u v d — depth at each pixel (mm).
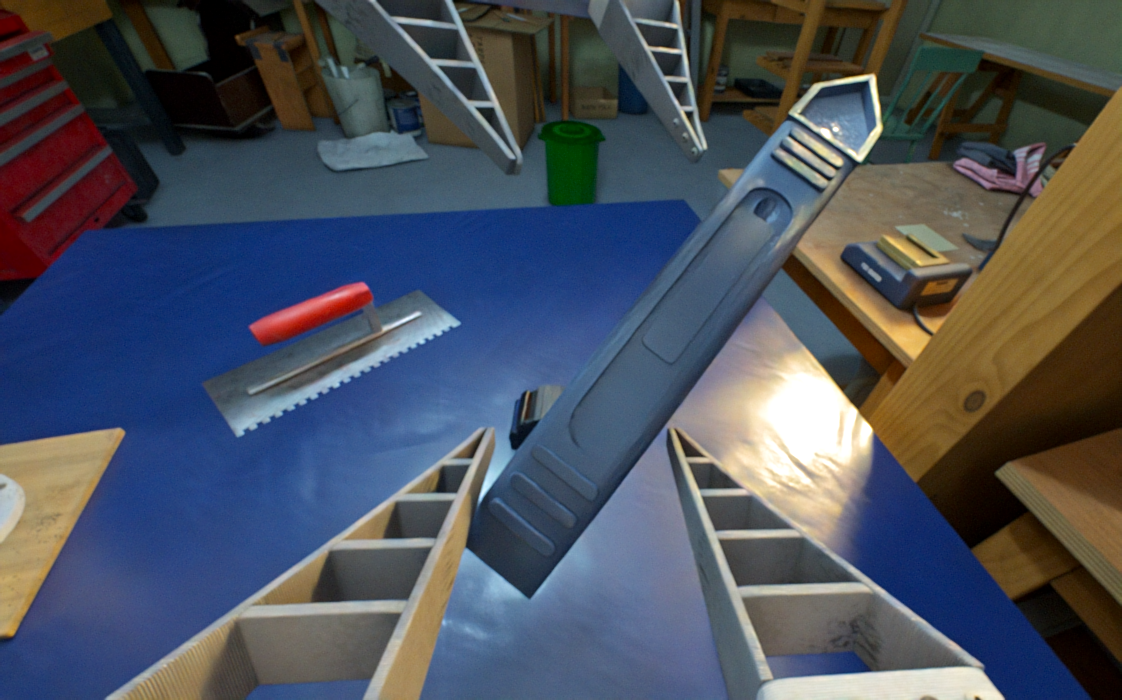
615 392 125
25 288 1639
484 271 763
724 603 84
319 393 551
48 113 1597
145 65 2966
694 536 107
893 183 1076
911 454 595
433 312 675
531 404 467
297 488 464
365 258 755
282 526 436
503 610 404
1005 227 661
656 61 191
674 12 206
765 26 3967
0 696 331
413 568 91
